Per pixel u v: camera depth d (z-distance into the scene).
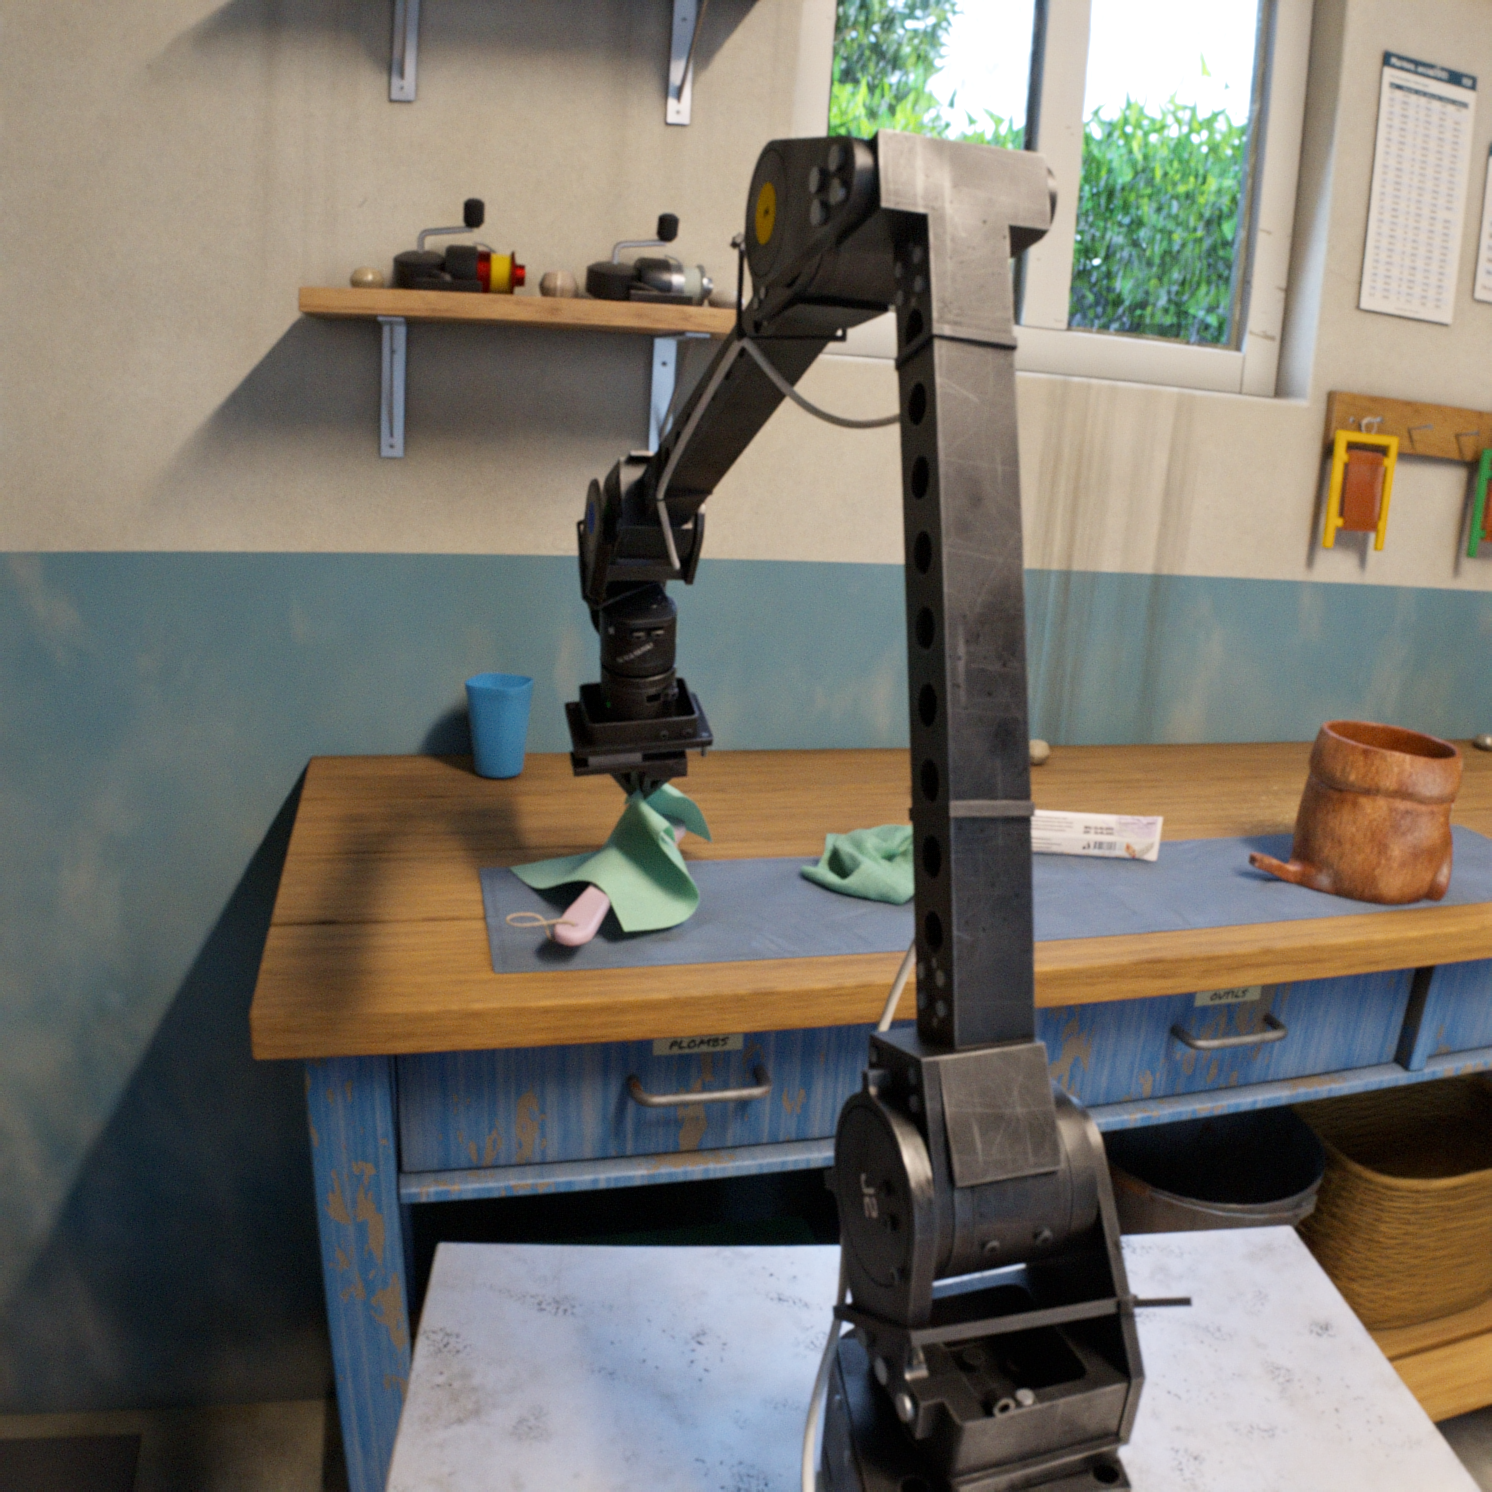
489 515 1.350
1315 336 1.565
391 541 1.329
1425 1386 1.433
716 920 1.022
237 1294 1.514
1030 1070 0.442
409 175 1.232
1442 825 1.125
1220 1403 0.545
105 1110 1.404
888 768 1.463
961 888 0.444
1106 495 1.542
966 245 0.448
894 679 1.530
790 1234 1.417
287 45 1.164
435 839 1.150
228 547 1.283
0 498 1.204
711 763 1.435
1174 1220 1.391
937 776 0.474
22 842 1.299
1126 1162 1.638
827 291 0.534
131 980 1.373
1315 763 1.168
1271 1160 1.571
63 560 1.238
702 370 1.370
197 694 1.313
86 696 1.280
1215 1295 0.621
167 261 1.190
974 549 0.447
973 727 0.446
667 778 0.990
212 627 1.299
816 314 0.562
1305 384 1.587
